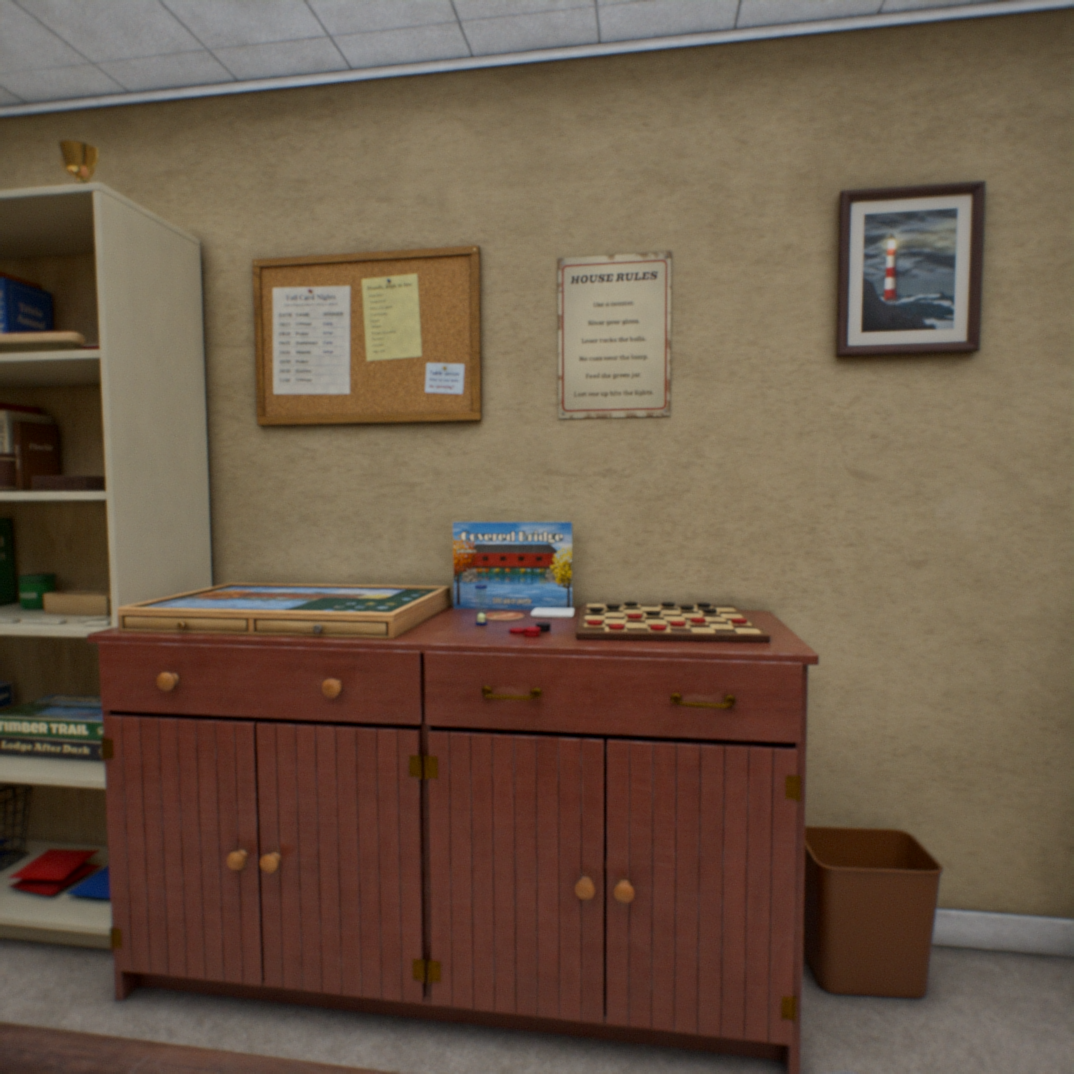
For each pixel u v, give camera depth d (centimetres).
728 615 158.4
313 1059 139.7
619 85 173.4
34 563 205.4
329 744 142.1
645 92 172.6
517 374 182.0
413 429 187.3
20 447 187.3
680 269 174.0
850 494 171.2
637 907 134.3
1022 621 167.0
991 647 168.4
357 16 162.1
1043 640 166.5
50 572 204.8
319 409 189.7
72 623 173.3
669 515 178.2
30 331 190.6
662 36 169.8
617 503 180.1
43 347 167.0
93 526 201.6
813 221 168.5
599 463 180.2
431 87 180.7
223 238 192.1
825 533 172.7
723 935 132.1
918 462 168.3
